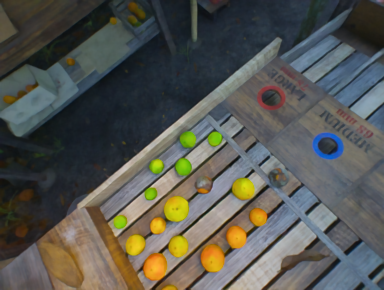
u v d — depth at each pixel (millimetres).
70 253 659
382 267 544
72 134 1794
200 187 623
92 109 1837
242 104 737
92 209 673
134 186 716
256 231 609
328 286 543
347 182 605
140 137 1668
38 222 1551
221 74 1713
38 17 1072
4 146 1821
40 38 1115
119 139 1697
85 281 626
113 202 712
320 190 611
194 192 675
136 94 1802
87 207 657
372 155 616
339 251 559
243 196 588
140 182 717
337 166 623
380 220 566
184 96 1711
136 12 1623
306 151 651
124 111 1771
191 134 684
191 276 603
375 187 590
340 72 914
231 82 685
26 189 1649
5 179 1664
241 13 1868
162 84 1785
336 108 675
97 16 2187
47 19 1057
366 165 611
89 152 1710
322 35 969
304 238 583
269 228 605
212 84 1699
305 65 935
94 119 1801
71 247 665
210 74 1731
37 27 1051
